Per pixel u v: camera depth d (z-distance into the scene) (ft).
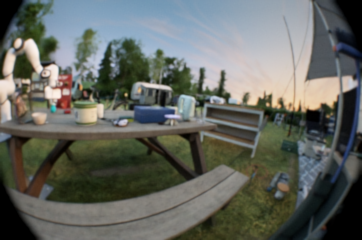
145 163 4.571
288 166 3.953
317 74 4.994
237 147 7.177
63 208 0.568
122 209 1.044
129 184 2.986
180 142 7.442
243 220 1.778
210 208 1.245
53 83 1.653
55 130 0.968
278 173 3.593
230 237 1.348
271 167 4.194
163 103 3.141
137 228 0.810
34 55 0.903
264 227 1.312
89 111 1.488
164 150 3.470
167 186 3.323
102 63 61.742
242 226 1.595
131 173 3.691
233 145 7.555
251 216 1.824
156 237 0.734
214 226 1.760
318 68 4.109
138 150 5.676
